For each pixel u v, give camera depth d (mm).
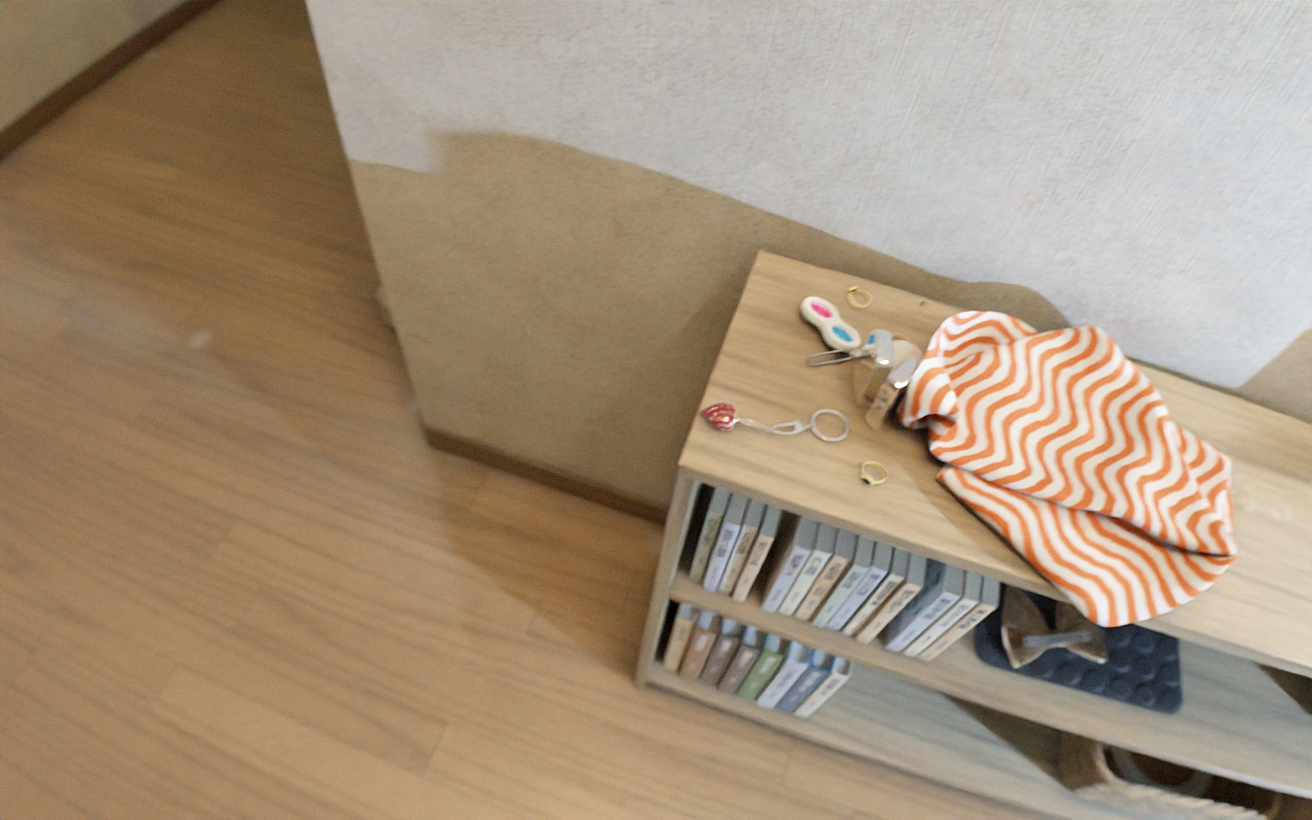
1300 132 464
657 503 1155
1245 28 431
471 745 979
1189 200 533
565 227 770
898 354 582
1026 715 707
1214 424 617
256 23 2029
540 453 1158
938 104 547
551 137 687
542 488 1221
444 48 648
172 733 941
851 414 588
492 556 1143
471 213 799
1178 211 542
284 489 1177
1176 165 517
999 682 717
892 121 570
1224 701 717
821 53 547
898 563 624
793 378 605
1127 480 529
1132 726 697
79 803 869
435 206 808
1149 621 507
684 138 643
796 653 837
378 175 799
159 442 1204
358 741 966
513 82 654
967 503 538
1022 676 722
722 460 551
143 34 1883
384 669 1027
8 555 1056
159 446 1200
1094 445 566
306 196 1596
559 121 671
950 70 525
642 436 1026
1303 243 522
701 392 908
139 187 1577
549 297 864
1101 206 563
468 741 981
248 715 968
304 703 987
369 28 655
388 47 665
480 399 1091
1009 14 481
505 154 721
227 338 1347
